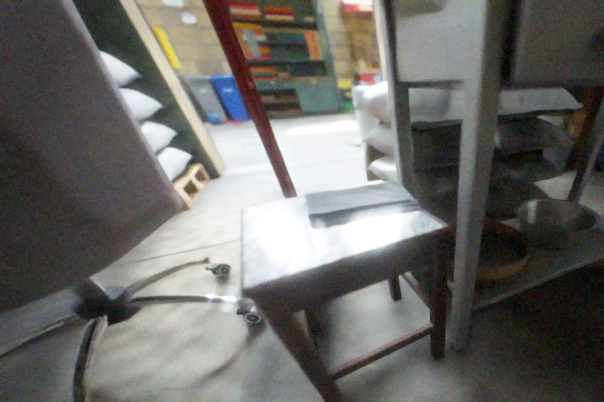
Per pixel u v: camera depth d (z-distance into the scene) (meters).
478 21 0.282
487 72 0.306
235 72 0.525
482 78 0.308
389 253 0.394
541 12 0.278
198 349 0.760
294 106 6.214
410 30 0.421
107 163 0.510
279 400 0.631
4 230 0.376
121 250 0.528
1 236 0.375
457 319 0.630
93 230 0.474
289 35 5.333
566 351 0.724
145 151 0.611
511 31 0.305
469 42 0.304
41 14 0.421
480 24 0.281
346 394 0.639
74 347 0.777
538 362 0.698
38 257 0.412
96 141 0.492
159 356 0.744
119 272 1.091
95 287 0.662
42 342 0.796
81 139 0.465
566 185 1.829
